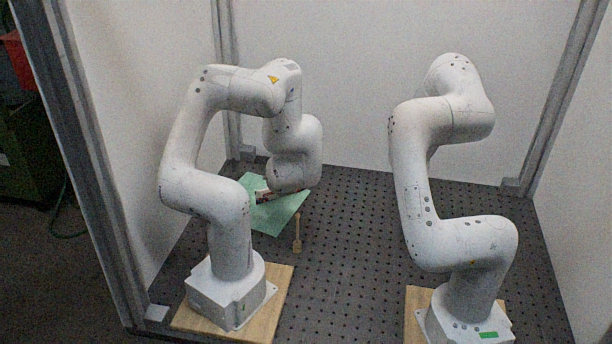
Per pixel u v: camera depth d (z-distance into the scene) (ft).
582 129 3.196
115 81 2.466
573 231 3.125
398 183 2.370
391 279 3.275
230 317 2.798
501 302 3.072
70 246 6.897
